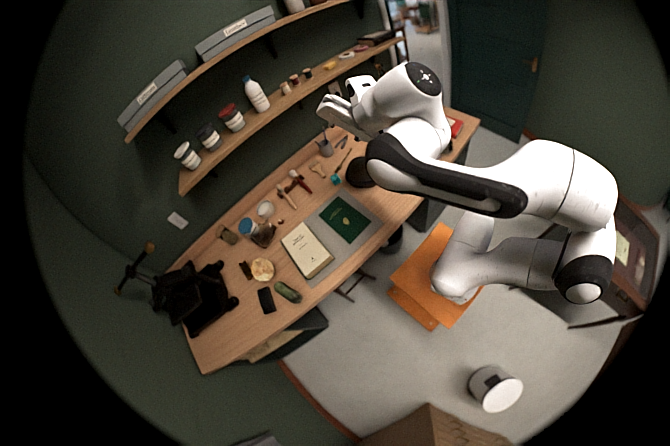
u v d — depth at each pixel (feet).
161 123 2.007
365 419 2.006
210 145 2.302
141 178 1.998
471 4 4.128
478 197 0.702
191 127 2.374
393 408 2.154
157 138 2.034
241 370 2.238
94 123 1.124
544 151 0.592
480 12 4.113
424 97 0.907
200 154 2.505
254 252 2.946
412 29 18.516
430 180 0.822
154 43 1.446
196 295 1.953
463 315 3.454
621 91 1.472
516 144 6.055
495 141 6.466
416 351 3.203
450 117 3.615
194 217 2.921
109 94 1.207
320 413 2.123
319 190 3.466
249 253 2.952
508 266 0.944
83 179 1.097
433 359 2.924
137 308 1.391
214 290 2.391
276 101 2.760
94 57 0.762
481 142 6.645
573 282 0.393
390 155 0.914
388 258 5.080
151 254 2.390
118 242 1.781
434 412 1.519
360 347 3.607
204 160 2.331
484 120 6.791
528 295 3.023
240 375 2.074
